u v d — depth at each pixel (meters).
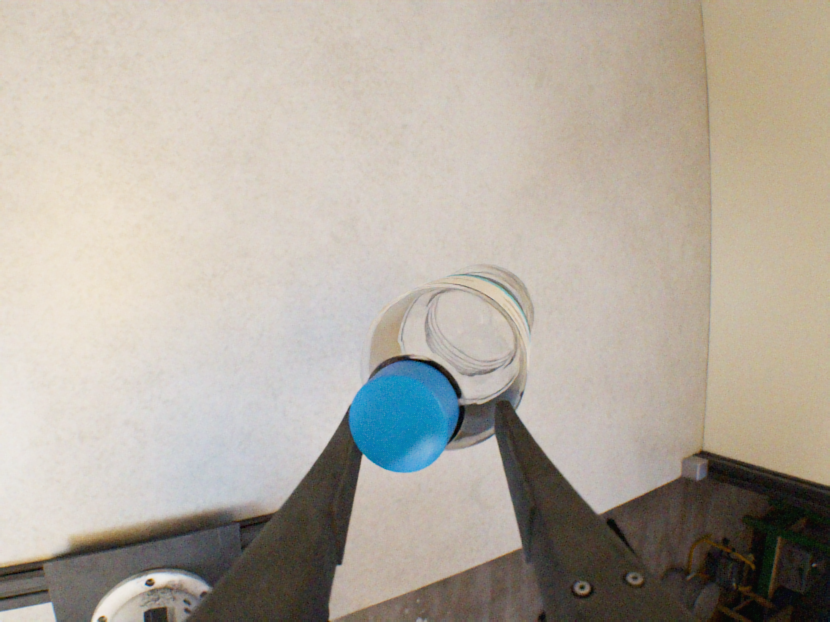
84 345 0.415
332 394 0.540
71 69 0.390
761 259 0.828
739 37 0.812
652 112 0.795
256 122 0.477
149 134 0.429
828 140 0.707
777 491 0.788
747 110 0.820
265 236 0.491
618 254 0.768
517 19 0.634
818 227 0.737
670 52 0.817
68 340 0.408
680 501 2.387
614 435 0.796
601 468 0.786
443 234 0.598
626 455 0.818
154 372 0.447
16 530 0.392
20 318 0.387
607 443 0.788
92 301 0.416
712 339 0.924
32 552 0.399
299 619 0.071
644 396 0.831
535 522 0.094
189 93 0.443
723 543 2.707
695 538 2.514
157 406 0.450
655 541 2.301
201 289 0.464
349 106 0.525
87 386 0.419
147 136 0.428
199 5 0.439
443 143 0.589
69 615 0.386
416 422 0.116
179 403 0.461
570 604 0.071
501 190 0.639
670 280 0.847
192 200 0.453
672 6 0.817
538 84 0.660
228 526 0.456
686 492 2.409
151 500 0.452
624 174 0.764
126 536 0.441
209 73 0.450
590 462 0.770
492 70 0.619
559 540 0.084
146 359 0.443
